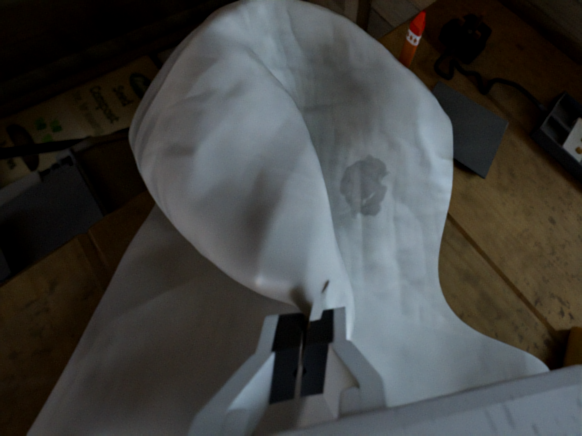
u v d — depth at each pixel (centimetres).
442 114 25.5
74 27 88.3
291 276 12.6
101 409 12.2
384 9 70.2
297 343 10.7
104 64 100.4
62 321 16.4
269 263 12.9
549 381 9.5
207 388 12.7
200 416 8.3
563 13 40.9
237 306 14.8
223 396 8.8
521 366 17.5
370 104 23.1
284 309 14.7
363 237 20.1
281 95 19.8
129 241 18.8
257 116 17.6
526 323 21.5
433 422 8.1
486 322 20.9
